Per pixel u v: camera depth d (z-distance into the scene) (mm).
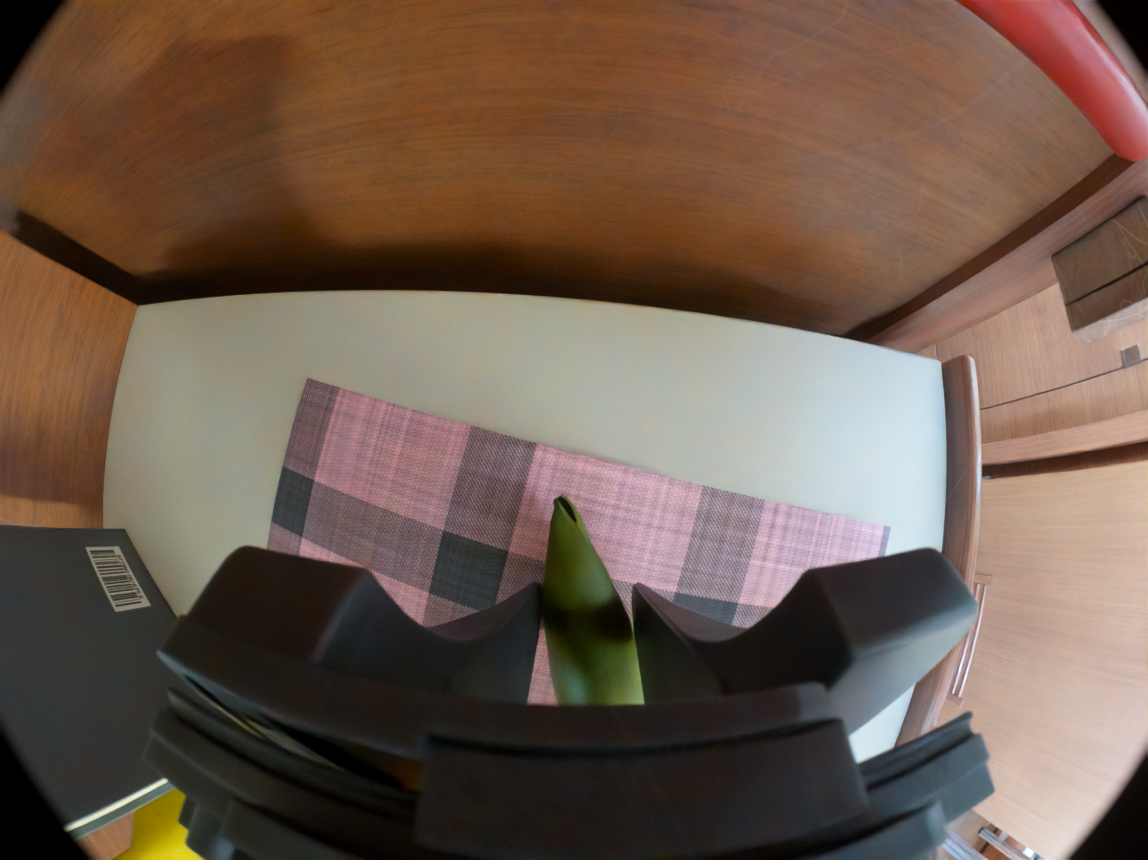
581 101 99
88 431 144
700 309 233
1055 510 424
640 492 154
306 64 74
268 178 125
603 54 81
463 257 200
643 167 125
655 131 107
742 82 82
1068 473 402
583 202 149
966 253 117
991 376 710
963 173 80
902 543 149
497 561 150
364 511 154
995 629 508
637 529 152
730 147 108
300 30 61
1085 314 64
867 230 129
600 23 70
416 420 161
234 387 168
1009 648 445
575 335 168
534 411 163
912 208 107
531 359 166
